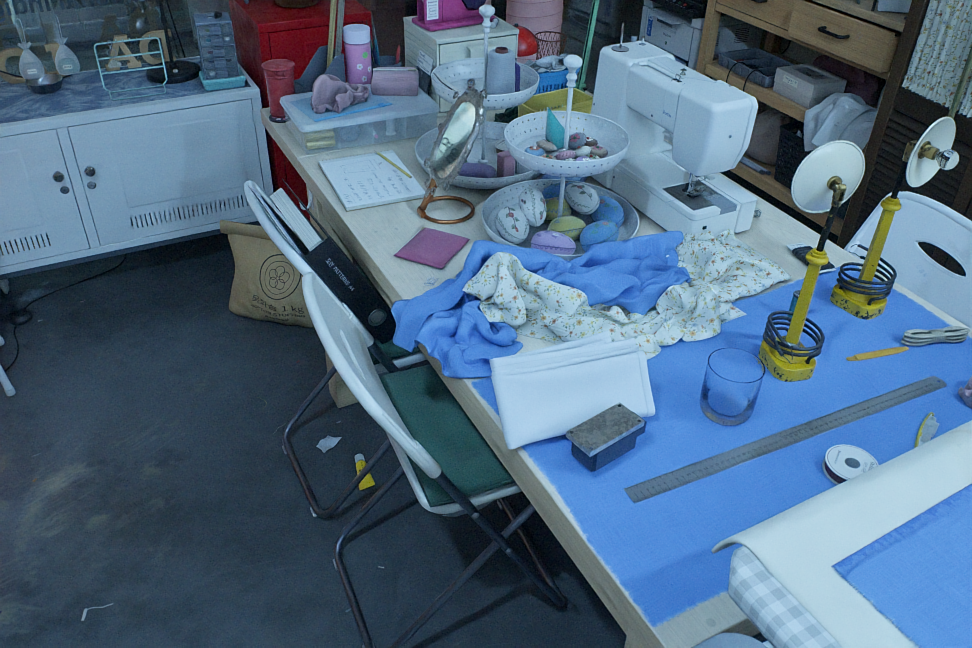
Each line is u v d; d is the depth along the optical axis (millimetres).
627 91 1751
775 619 814
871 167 2626
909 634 797
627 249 1558
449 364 1354
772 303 1537
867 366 1392
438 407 1646
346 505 2077
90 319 2676
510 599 1867
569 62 1503
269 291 2595
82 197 2567
